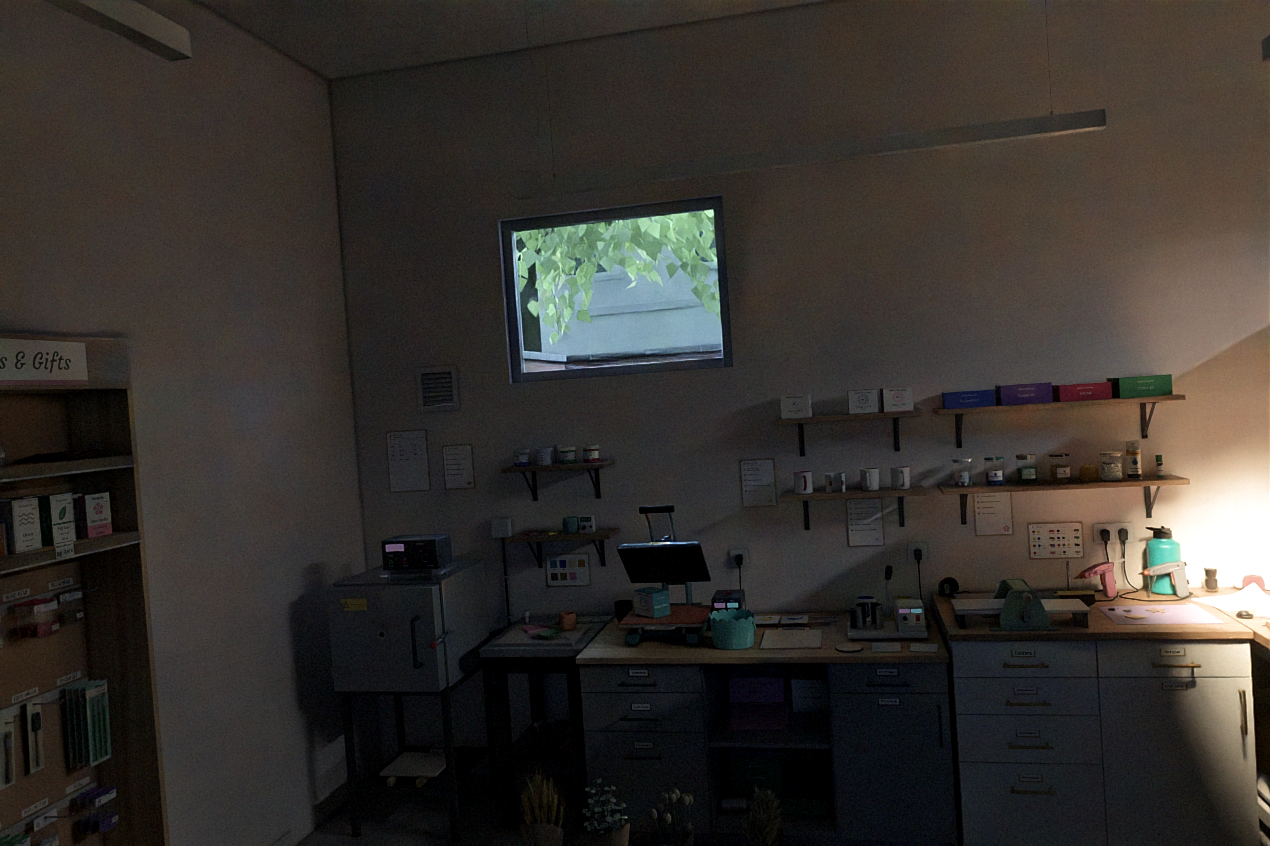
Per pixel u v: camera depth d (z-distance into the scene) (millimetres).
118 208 3214
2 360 2448
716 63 4217
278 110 4195
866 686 3504
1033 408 3797
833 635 3798
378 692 3965
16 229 2806
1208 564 3862
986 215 3994
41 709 2779
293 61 4340
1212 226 3808
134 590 2909
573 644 3930
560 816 2585
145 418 3277
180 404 3455
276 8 3797
